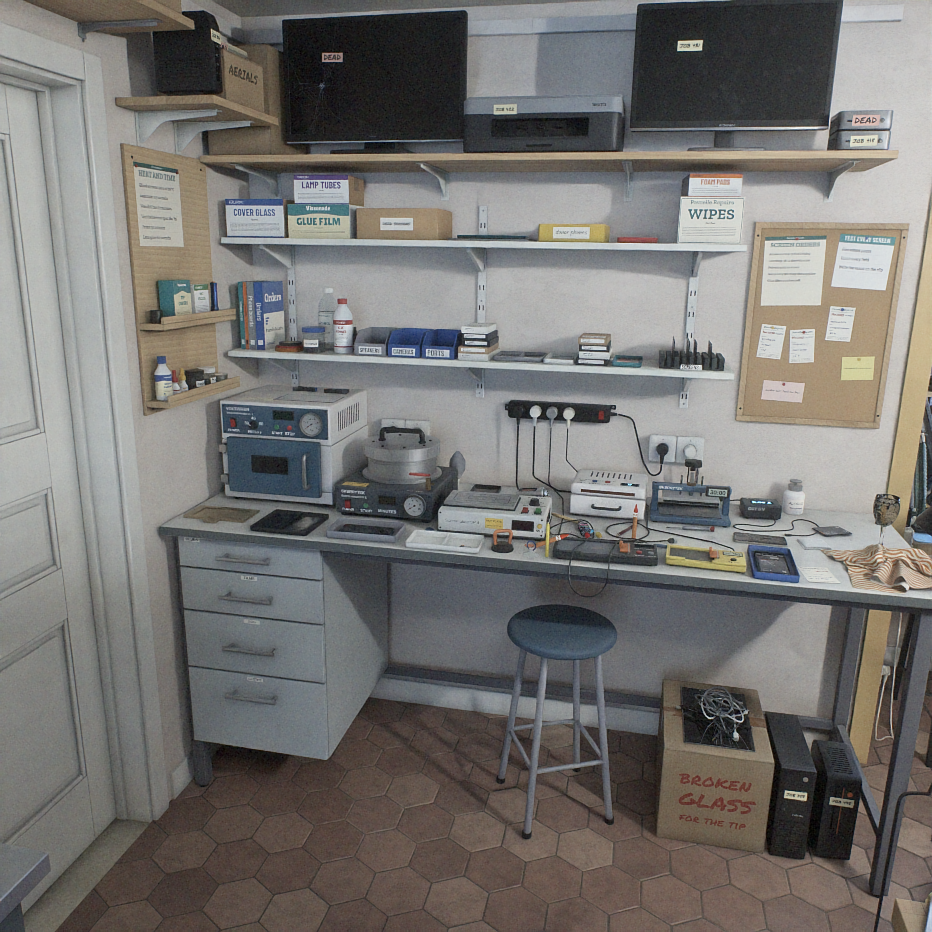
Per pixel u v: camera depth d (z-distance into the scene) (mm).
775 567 2036
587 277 2539
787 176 2349
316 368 2808
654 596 2751
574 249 2527
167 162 2219
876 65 2233
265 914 2066
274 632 2333
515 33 2392
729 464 2588
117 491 2126
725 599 2701
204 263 2440
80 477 2121
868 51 2229
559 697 2922
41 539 2019
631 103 2153
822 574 2025
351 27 2272
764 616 2687
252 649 2364
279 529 2246
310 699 2364
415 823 2406
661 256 2477
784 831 2268
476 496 2341
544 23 2366
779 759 2260
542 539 2213
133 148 2071
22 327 1917
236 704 2426
